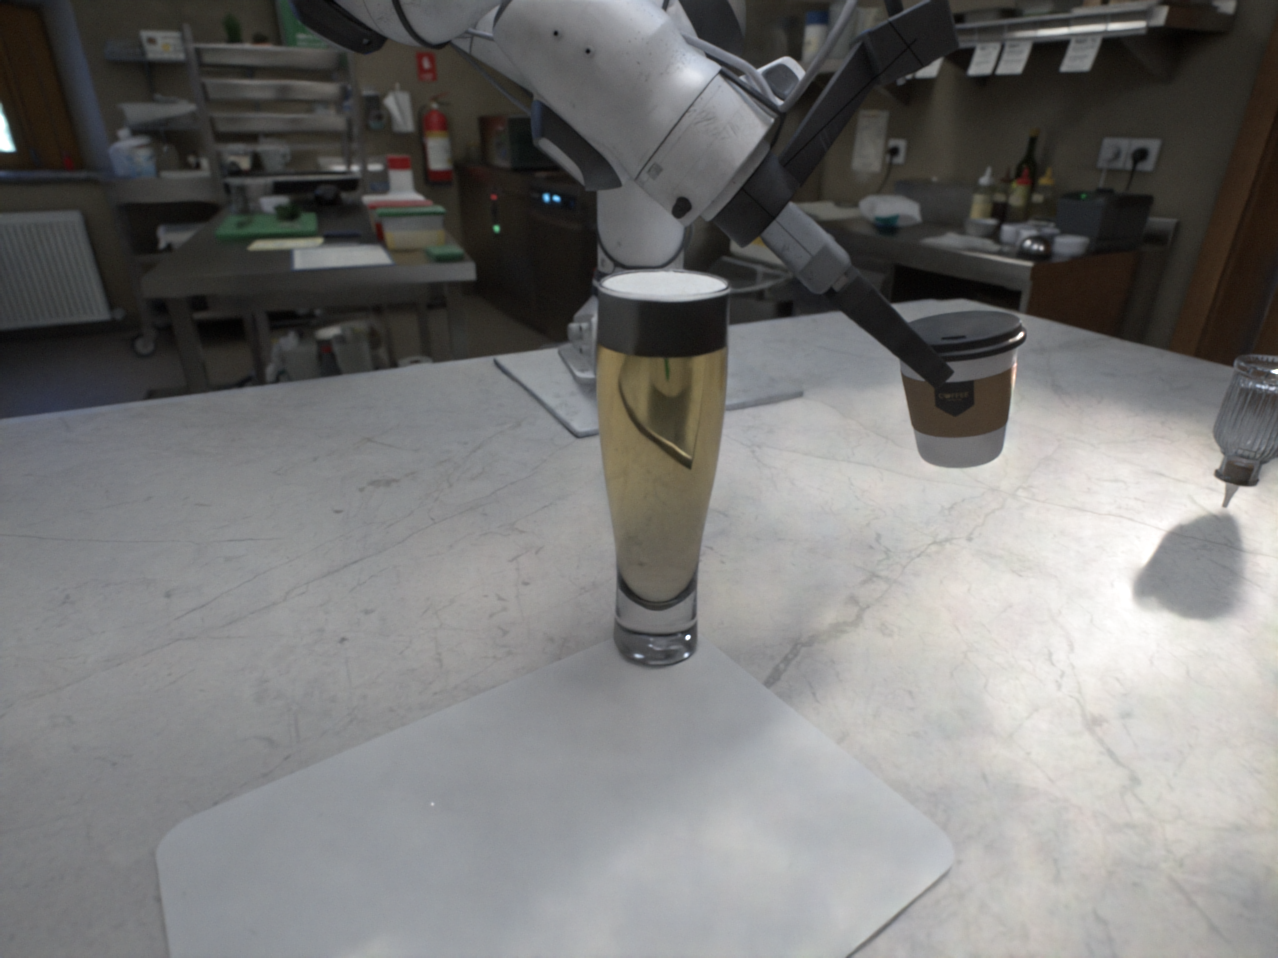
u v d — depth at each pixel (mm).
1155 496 736
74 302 4327
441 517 686
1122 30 1848
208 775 419
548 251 4102
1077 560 629
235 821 388
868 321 470
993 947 336
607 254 927
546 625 543
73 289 4299
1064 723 460
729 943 333
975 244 2089
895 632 540
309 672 496
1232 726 459
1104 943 338
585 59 449
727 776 417
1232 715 468
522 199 4285
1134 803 407
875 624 548
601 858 371
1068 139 2311
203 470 770
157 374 3846
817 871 365
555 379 1009
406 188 2866
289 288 1694
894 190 2641
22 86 4168
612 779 414
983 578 603
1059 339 1249
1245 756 438
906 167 2845
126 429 865
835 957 328
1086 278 1982
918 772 425
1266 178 1923
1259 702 478
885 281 2306
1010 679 496
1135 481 766
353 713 463
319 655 511
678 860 370
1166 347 2194
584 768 421
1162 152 2099
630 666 499
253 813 392
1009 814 400
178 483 743
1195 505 720
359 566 611
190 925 338
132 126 4017
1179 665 510
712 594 580
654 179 485
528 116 4496
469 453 814
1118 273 2045
